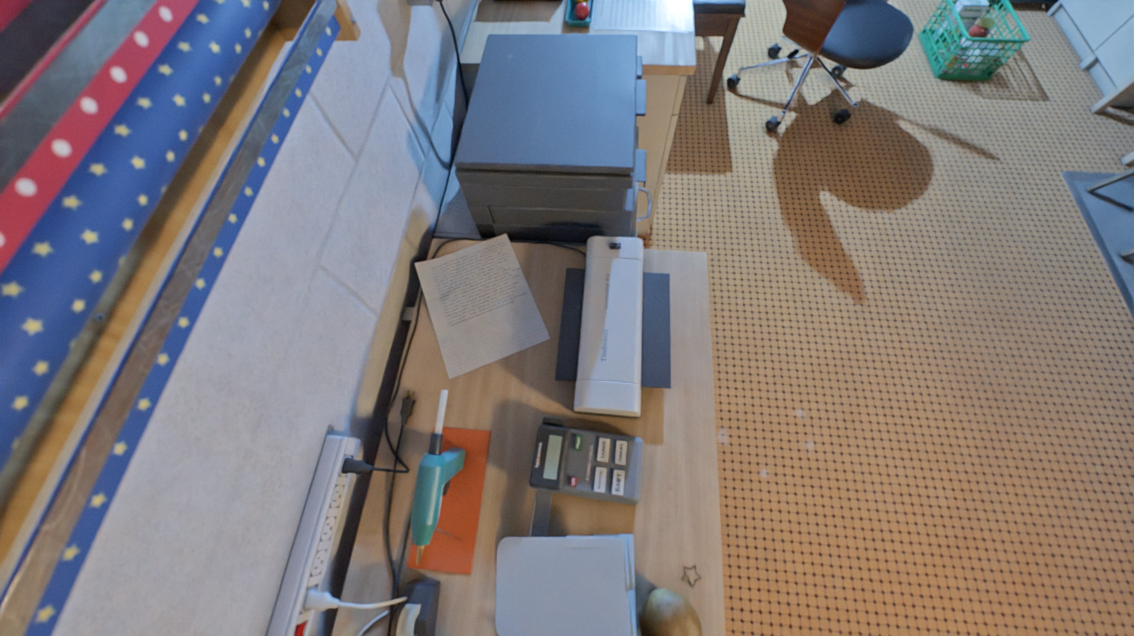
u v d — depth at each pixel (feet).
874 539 4.234
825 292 5.393
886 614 3.970
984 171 6.037
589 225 3.065
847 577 4.114
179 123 1.078
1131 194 5.761
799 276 5.508
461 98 3.916
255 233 1.694
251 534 1.760
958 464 4.471
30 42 0.983
